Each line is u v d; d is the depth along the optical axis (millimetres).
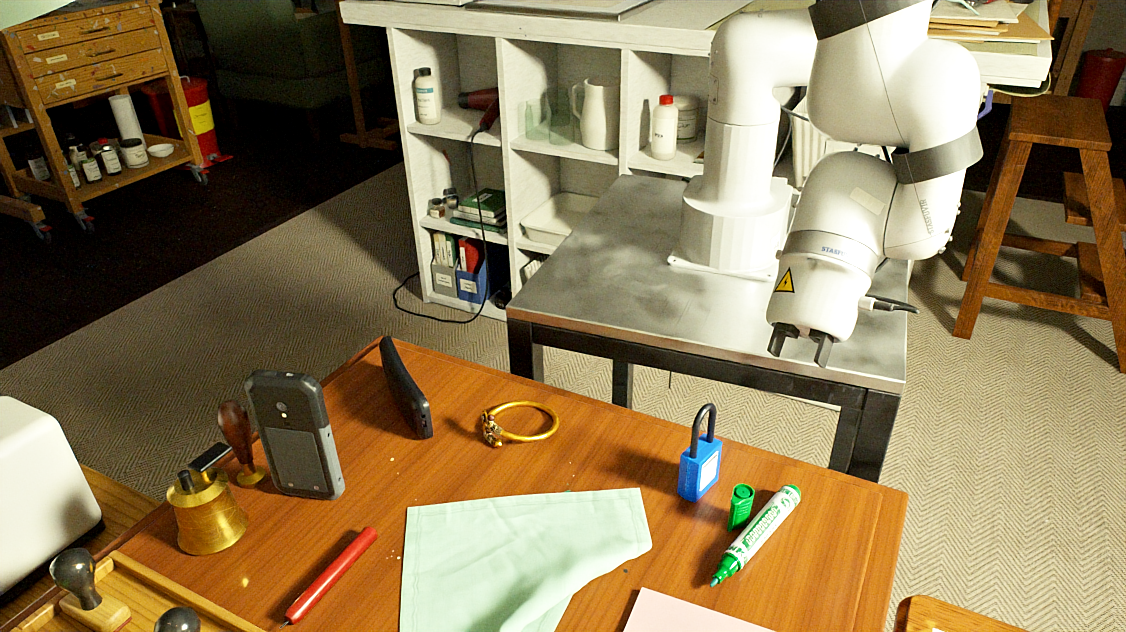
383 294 2567
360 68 4031
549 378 2142
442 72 2289
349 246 2885
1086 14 3577
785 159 1896
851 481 679
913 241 605
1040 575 1537
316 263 2771
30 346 2342
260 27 3614
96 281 2701
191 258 2840
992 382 2082
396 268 2725
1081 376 2096
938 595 1502
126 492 788
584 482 674
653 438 721
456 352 2262
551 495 659
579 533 620
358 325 2403
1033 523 1653
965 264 2526
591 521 633
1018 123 1993
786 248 644
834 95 590
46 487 672
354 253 2834
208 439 1950
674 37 1703
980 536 1626
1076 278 2558
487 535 623
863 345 769
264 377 597
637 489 663
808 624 547
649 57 1888
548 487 669
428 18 1979
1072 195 2108
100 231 3062
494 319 2416
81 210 2985
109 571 590
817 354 617
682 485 649
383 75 4202
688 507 646
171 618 477
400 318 2433
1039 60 1407
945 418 1958
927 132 562
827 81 591
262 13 3554
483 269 2394
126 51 3000
